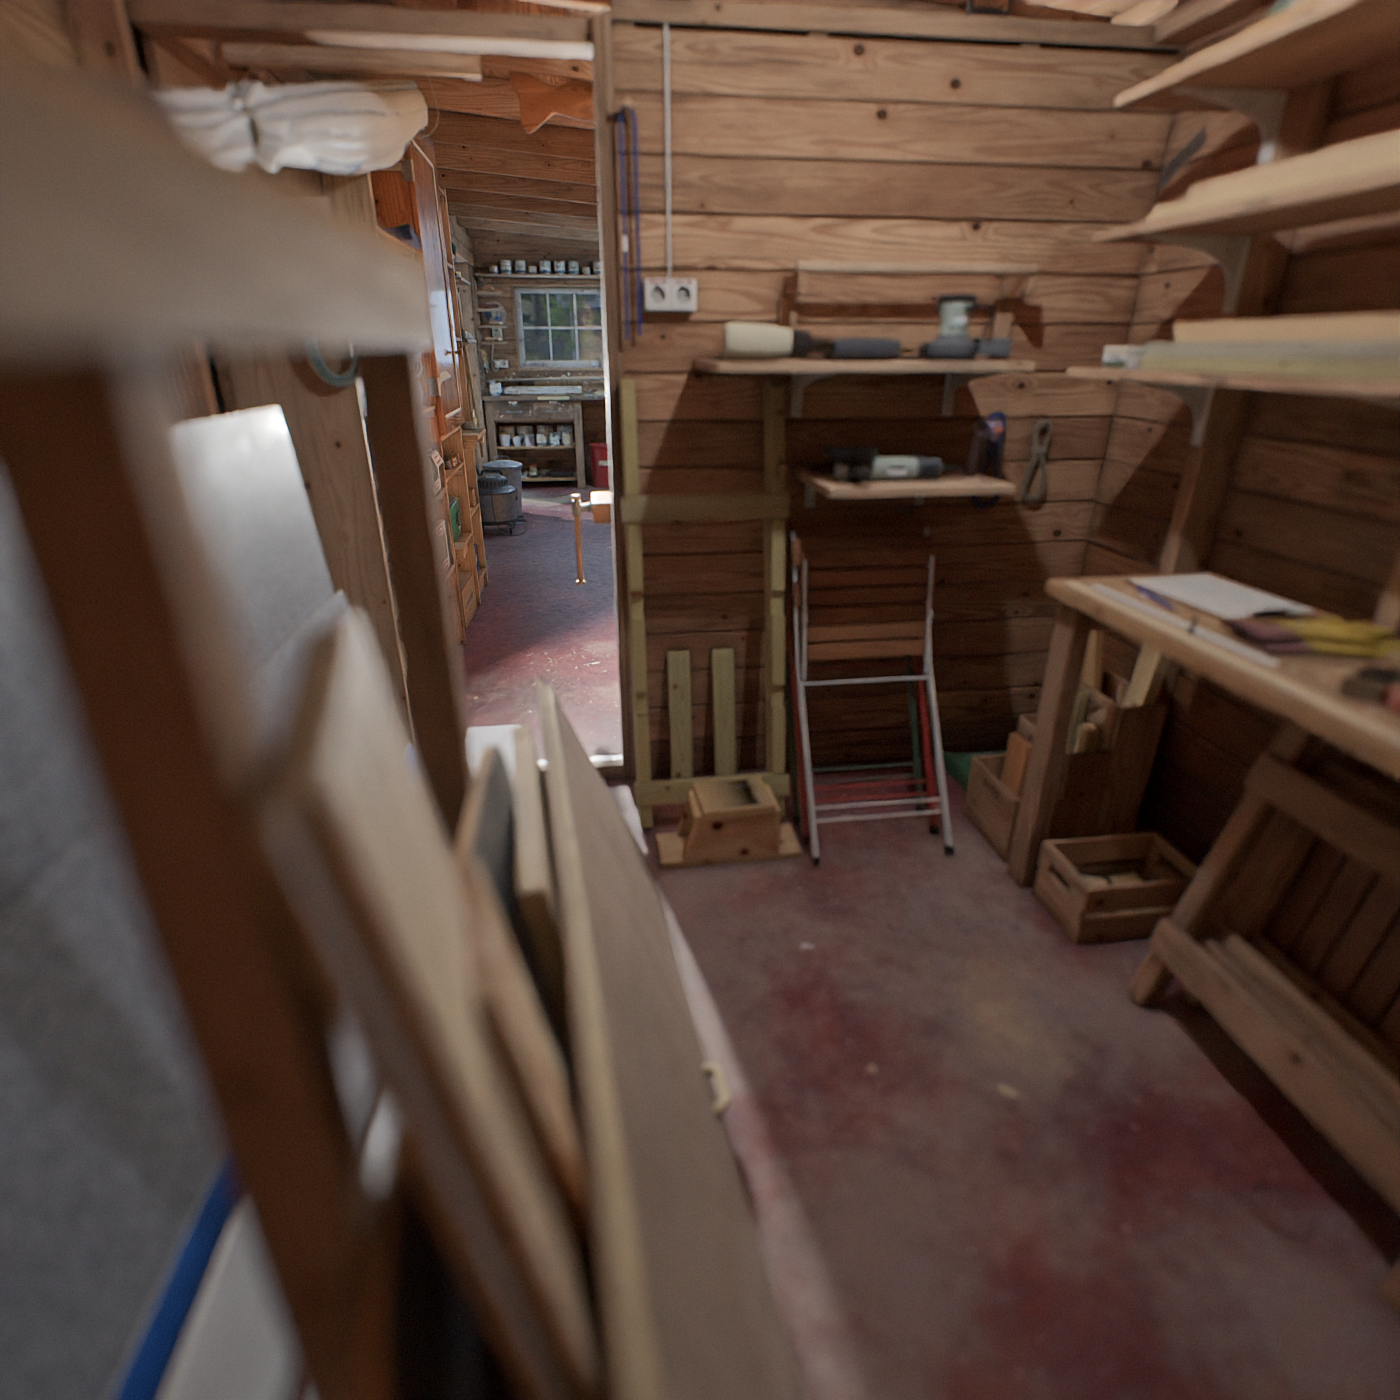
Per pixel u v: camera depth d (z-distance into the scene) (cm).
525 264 765.1
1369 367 123.4
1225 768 202.6
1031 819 203.4
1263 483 186.6
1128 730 209.3
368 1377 50.3
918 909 203.1
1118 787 216.5
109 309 27.5
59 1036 88.9
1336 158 126.2
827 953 188.4
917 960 186.3
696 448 225.3
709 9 185.7
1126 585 180.9
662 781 231.9
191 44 201.9
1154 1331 116.1
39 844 91.8
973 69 197.7
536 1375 57.8
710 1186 112.0
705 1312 83.4
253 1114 47.6
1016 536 249.6
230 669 39.3
